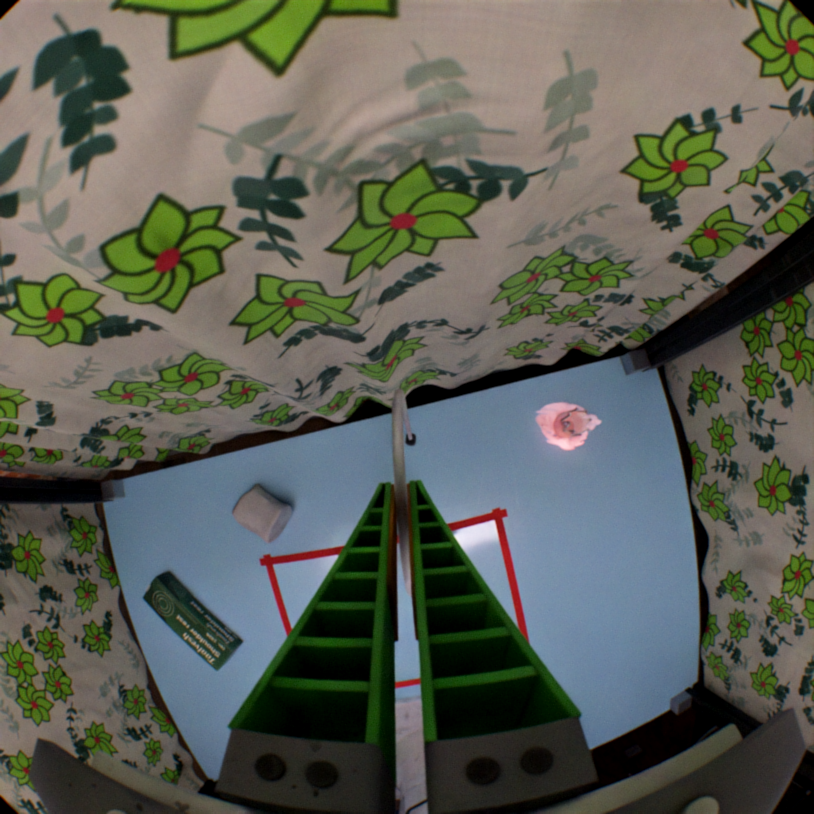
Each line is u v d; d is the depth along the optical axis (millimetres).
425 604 68
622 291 340
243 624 571
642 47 78
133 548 599
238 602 579
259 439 1428
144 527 606
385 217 188
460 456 611
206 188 127
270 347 286
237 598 580
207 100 79
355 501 604
